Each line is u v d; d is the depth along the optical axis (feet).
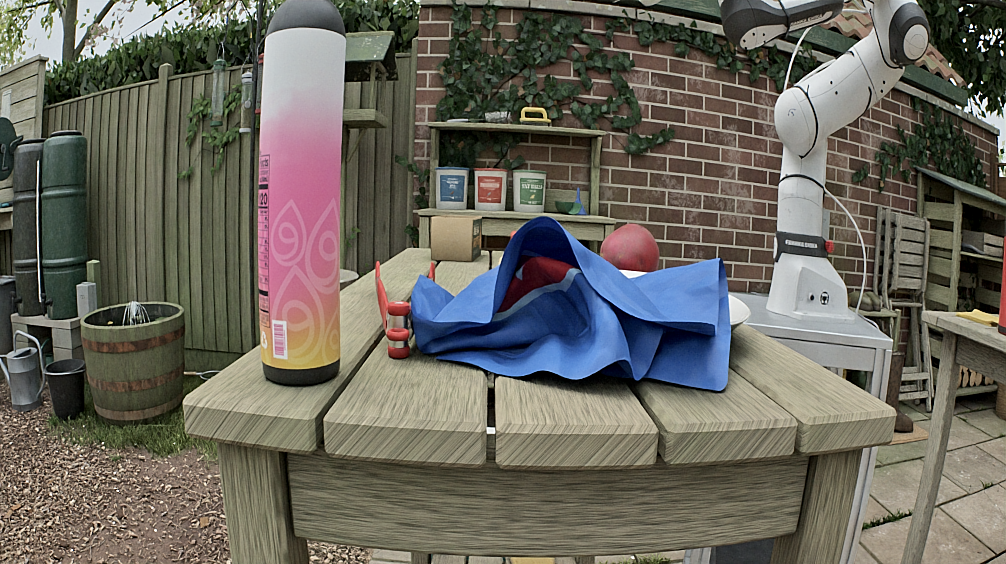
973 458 6.352
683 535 1.019
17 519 4.152
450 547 1.012
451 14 8.936
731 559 3.723
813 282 3.260
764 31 2.538
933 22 13.074
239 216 9.453
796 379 1.127
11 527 3.928
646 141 9.151
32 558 3.661
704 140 9.247
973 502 5.116
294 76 0.914
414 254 3.382
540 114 9.123
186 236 9.444
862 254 9.535
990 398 8.952
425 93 9.101
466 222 3.058
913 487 5.966
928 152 9.263
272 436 0.879
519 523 1.008
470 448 0.885
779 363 1.258
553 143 9.236
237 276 9.540
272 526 0.971
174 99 9.110
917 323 9.347
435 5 8.855
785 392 1.041
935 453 3.492
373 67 7.596
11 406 6.797
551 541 1.014
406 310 1.208
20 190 7.612
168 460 6.519
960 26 13.459
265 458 0.953
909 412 8.780
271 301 0.966
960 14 13.232
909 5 2.298
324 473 0.991
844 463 0.976
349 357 1.202
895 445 7.413
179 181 9.335
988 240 8.298
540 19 8.869
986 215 9.450
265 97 0.936
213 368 9.801
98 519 4.785
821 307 3.263
